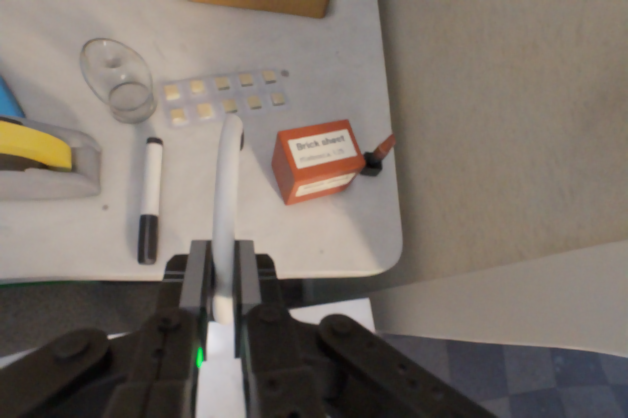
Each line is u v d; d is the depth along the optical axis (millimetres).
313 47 452
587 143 210
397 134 481
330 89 441
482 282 285
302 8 449
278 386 62
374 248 396
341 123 341
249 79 403
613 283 181
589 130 209
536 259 232
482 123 310
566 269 208
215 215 108
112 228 321
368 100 454
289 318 85
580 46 219
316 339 85
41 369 62
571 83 222
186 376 65
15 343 854
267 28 440
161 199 342
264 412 57
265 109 405
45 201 311
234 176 112
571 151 221
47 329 871
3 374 62
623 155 191
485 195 304
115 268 312
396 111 486
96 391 66
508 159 278
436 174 381
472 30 324
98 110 348
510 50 275
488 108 302
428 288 365
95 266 308
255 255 110
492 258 293
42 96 337
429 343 1169
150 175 329
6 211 302
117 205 328
